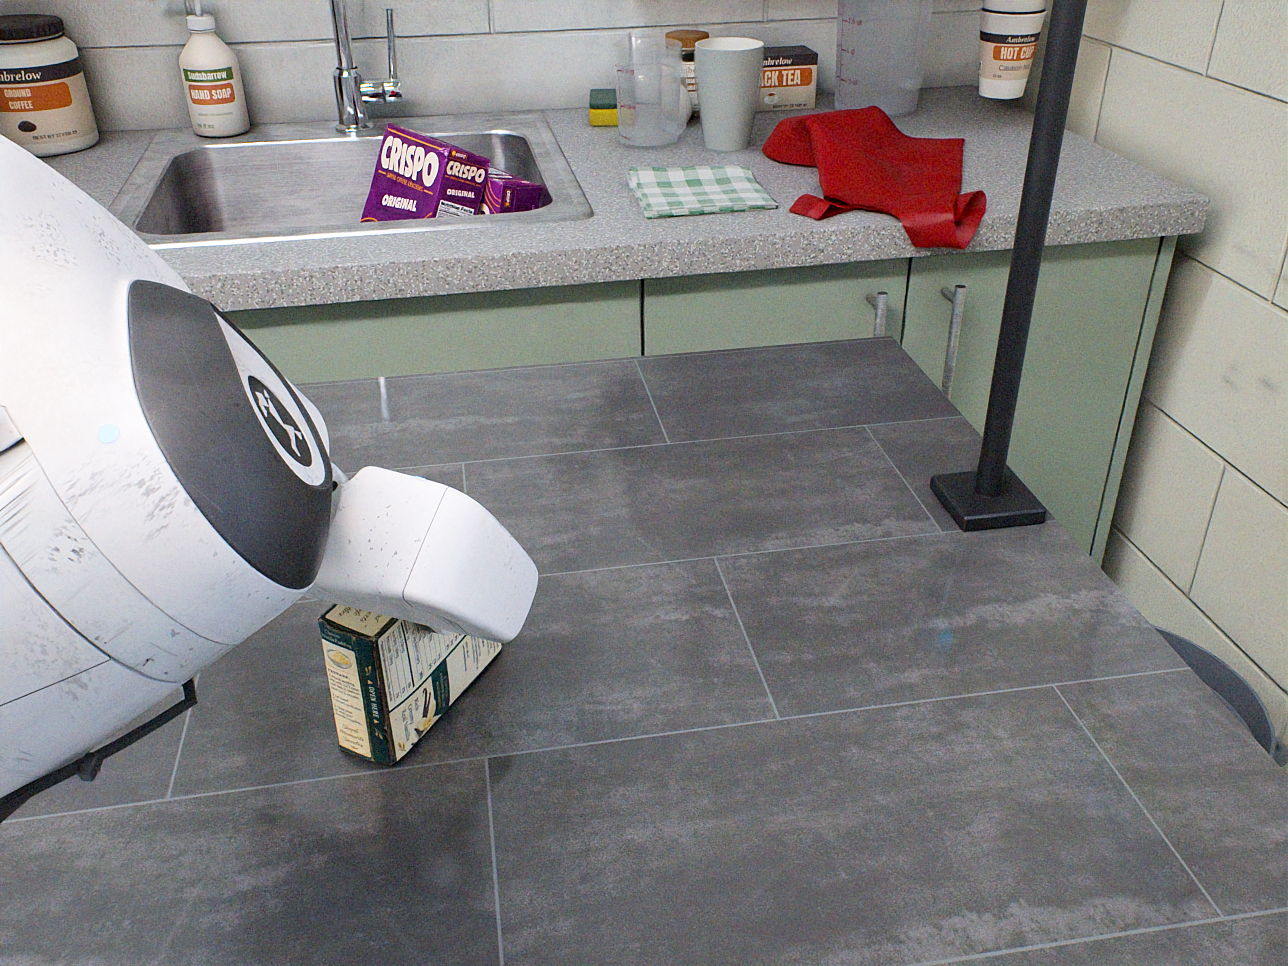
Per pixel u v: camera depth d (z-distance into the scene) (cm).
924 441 90.3
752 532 79.4
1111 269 140.0
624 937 51.5
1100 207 131.2
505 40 168.9
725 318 133.2
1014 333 74.6
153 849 56.1
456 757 61.1
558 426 93.0
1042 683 65.8
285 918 52.6
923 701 64.5
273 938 51.7
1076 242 132.7
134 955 51.0
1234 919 52.2
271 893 53.7
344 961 50.6
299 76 166.0
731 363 103.0
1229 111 134.7
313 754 61.4
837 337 137.3
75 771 34.5
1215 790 58.8
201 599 32.2
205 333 34.4
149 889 54.1
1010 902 52.9
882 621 70.8
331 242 123.5
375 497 49.2
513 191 143.0
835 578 74.7
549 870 54.7
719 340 134.5
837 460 87.9
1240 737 62.0
